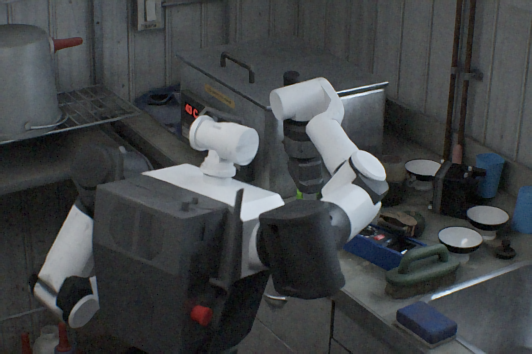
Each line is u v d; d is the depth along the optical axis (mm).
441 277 2203
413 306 2076
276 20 3288
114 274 1820
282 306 2487
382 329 2099
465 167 2535
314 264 1753
